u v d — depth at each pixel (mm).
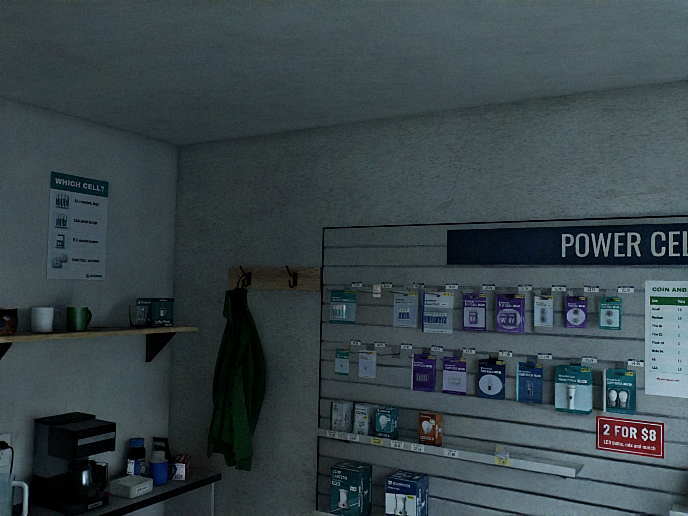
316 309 2713
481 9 1568
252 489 2840
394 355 2493
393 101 2349
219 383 2750
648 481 2022
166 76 2127
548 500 2175
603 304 2079
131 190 2927
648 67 1939
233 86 2217
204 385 3013
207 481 2848
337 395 2618
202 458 2997
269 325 2835
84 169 2712
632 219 2082
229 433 2699
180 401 3086
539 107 2273
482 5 1546
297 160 2800
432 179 2469
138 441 2816
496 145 2346
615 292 2096
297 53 1891
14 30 1768
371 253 2569
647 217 2057
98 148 2773
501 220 2323
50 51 1922
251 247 2908
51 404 2577
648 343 2039
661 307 2025
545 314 2179
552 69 1976
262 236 2879
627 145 2118
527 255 2239
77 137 2683
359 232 2602
